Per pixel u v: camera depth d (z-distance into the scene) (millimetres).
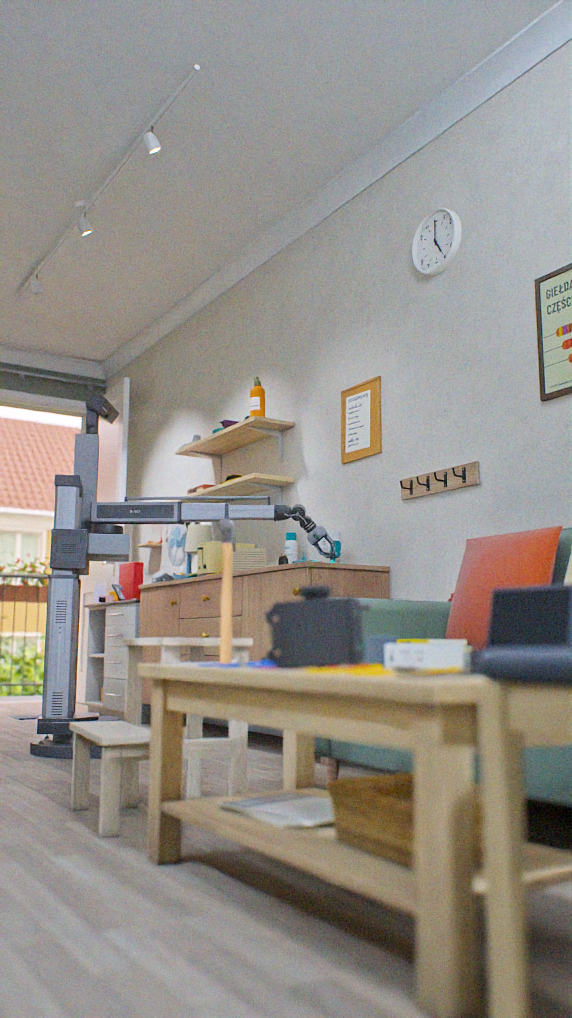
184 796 2622
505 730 1026
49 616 3587
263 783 2876
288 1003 1110
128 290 5597
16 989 1146
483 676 1046
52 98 3611
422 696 1103
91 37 3242
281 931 1391
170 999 1120
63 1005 1097
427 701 1095
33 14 3120
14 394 6730
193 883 1668
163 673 1795
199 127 3816
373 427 3909
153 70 3432
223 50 3314
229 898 1572
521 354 3178
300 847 1422
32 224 4711
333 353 4261
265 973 1212
